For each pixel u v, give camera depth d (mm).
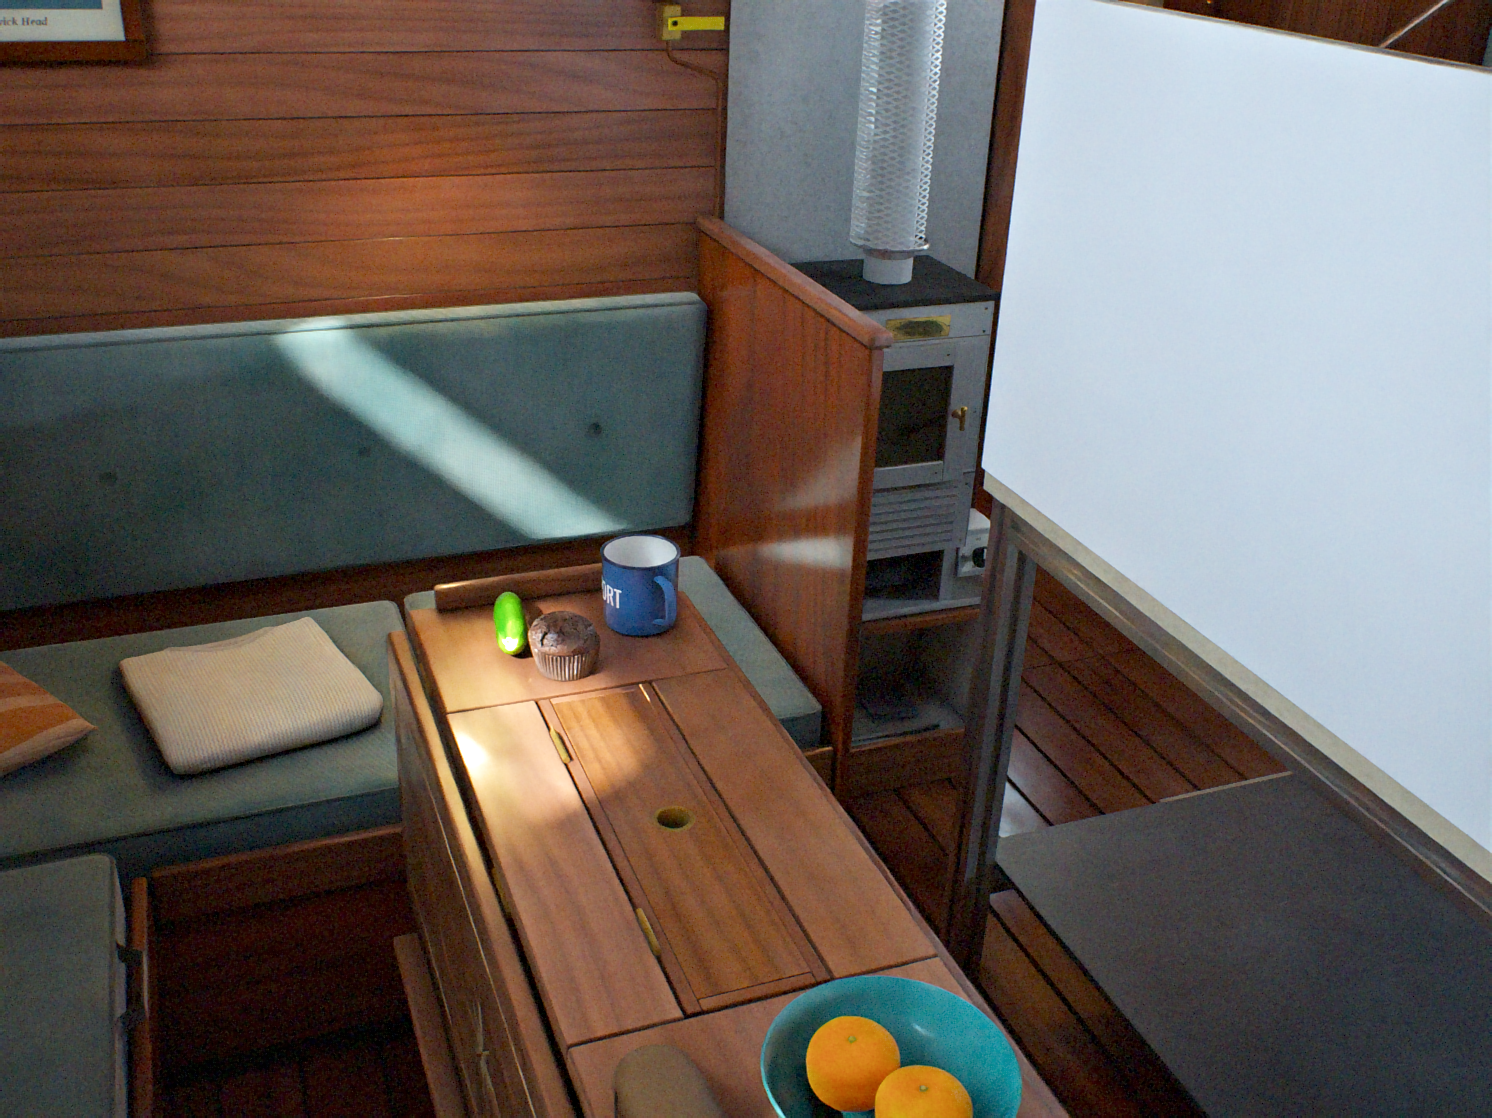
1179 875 2066
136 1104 1437
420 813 1540
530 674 1521
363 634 2187
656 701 1483
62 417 2019
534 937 1157
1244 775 2724
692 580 2391
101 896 1634
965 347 2284
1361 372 1219
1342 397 1243
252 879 1803
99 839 1734
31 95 1915
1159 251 1452
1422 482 1172
